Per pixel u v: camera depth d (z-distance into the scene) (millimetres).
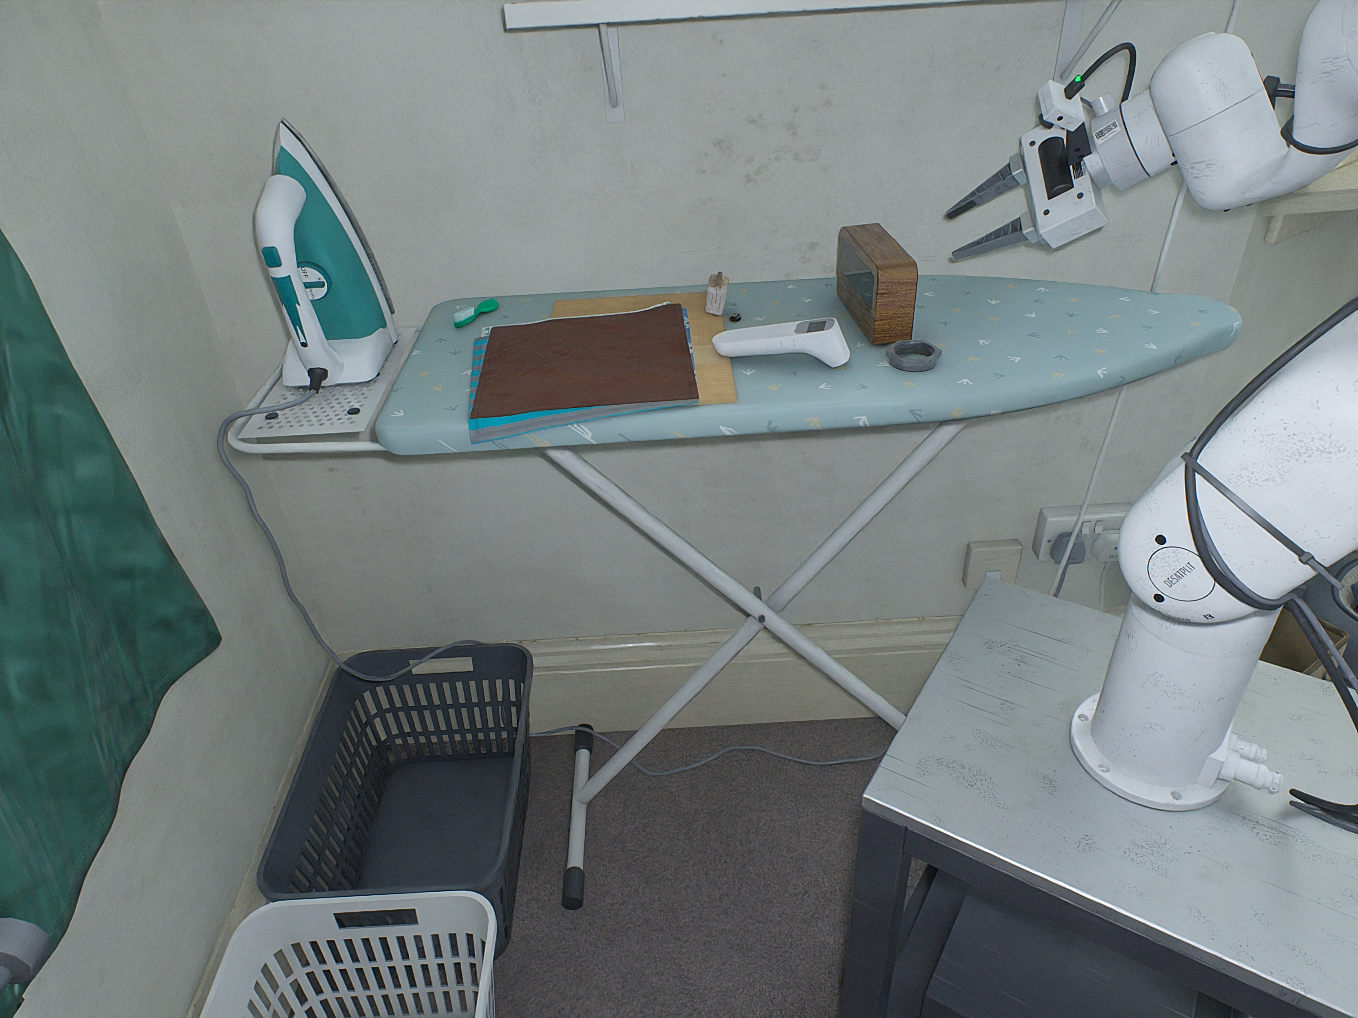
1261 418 497
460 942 1200
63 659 773
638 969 1323
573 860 1443
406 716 1602
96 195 1000
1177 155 781
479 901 1150
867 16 1052
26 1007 828
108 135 1028
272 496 1388
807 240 1200
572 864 1438
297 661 1443
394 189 1147
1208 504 531
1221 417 519
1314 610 1719
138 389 1057
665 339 1040
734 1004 1275
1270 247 1265
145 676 932
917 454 1166
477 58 1065
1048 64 1087
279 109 1090
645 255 1205
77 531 838
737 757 1631
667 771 1606
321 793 1386
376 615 1546
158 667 949
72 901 760
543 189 1152
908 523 1469
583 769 1592
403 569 1492
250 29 1041
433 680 1567
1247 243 1221
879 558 1508
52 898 732
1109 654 877
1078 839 714
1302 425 480
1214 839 708
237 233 1172
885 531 1476
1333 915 653
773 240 1198
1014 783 760
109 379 1004
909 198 1172
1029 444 1390
